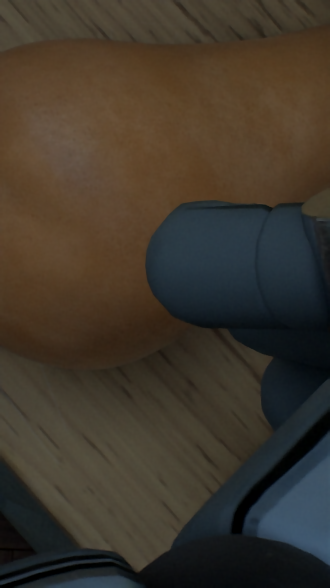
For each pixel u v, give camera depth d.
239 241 0.137
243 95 0.279
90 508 0.313
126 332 0.266
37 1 0.325
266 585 0.067
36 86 0.260
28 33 0.324
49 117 0.255
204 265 0.140
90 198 0.254
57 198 0.254
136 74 0.266
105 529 0.313
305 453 0.080
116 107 0.258
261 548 0.071
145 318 0.264
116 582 0.066
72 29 0.326
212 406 0.321
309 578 0.069
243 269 0.137
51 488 0.312
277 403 0.180
